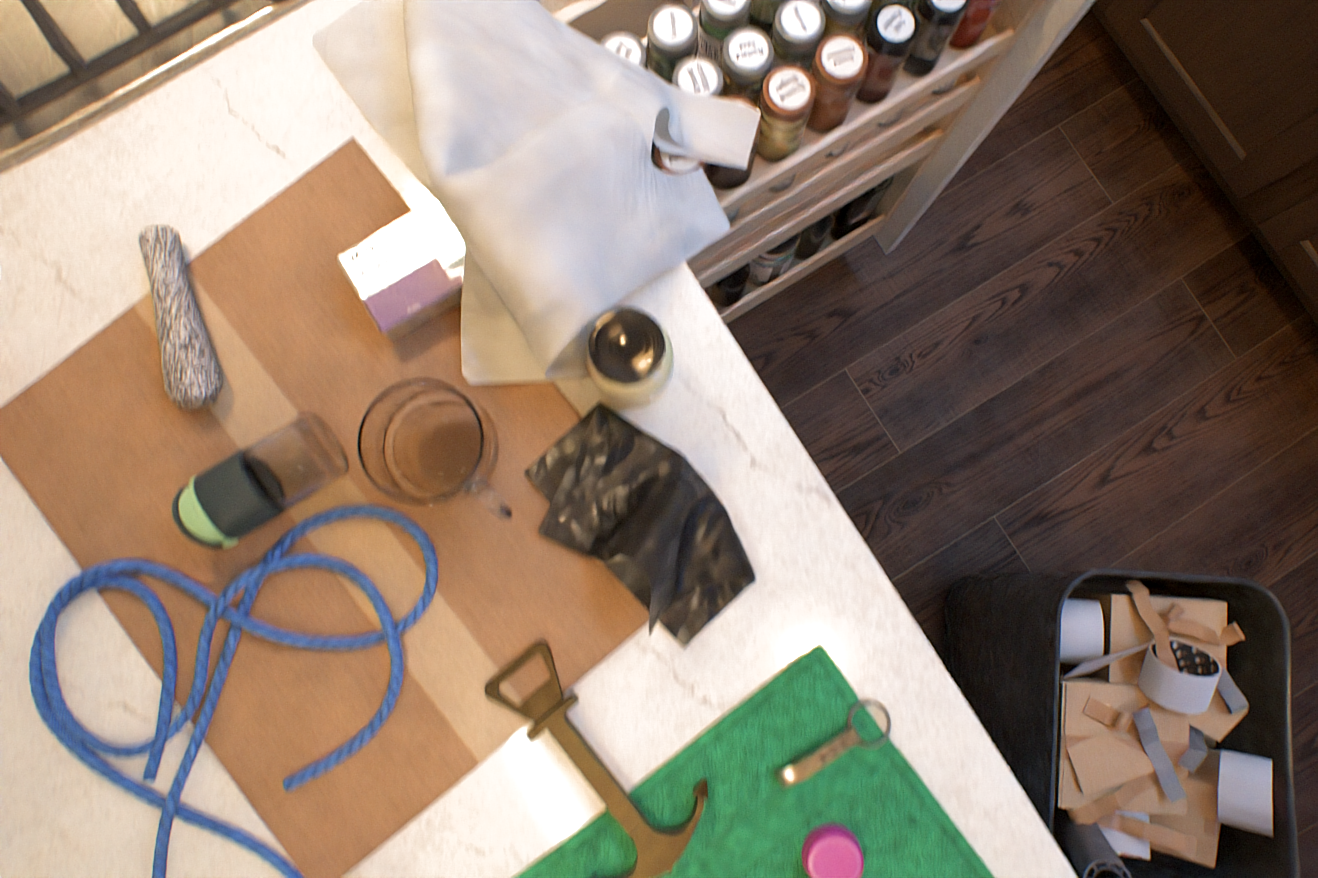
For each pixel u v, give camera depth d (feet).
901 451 5.033
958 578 4.943
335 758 1.888
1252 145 4.507
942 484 5.010
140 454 1.997
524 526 1.980
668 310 2.058
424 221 1.967
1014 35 2.721
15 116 2.018
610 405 2.029
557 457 1.987
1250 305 5.149
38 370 2.035
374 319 1.939
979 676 4.196
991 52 2.749
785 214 3.478
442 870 1.899
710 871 1.888
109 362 2.024
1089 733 3.332
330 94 2.122
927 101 3.062
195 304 1.988
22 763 1.924
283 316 2.039
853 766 1.917
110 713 1.938
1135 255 5.184
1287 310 5.146
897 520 4.983
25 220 2.080
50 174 2.095
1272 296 5.157
